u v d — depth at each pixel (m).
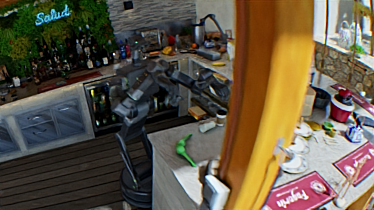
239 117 0.458
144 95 1.571
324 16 2.232
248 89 0.397
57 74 3.209
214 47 2.539
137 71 1.455
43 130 3.270
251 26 0.321
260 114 0.379
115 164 2.754
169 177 1.358
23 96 3.015
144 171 2.065
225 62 2.086
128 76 1.460
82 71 3.127
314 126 0.968
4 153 3.524
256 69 0.353
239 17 0.334
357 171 0.457
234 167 0.523
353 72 1.649
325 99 0.972
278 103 0.341
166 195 1.489
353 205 0.825
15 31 3.145
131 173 2.038
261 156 0.425
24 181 3.059
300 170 0.816
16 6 2.947
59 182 2.823
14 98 3.046
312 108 1.088
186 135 1.395
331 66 2.153
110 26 3.051
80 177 2.773
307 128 0.761
